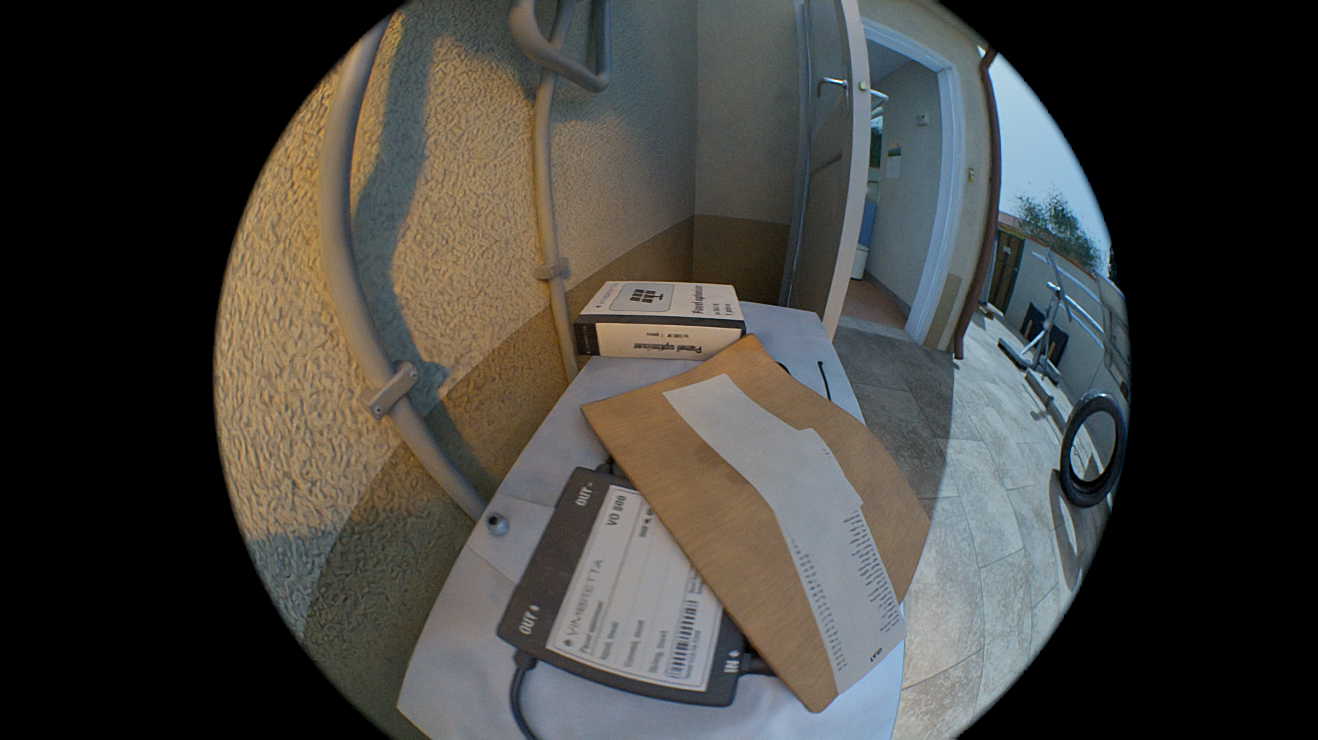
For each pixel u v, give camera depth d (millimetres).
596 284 479
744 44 710
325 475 77
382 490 130
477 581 127
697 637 97
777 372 302
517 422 319
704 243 1484
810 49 599
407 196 118
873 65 1032
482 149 169
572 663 82
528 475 204
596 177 388
